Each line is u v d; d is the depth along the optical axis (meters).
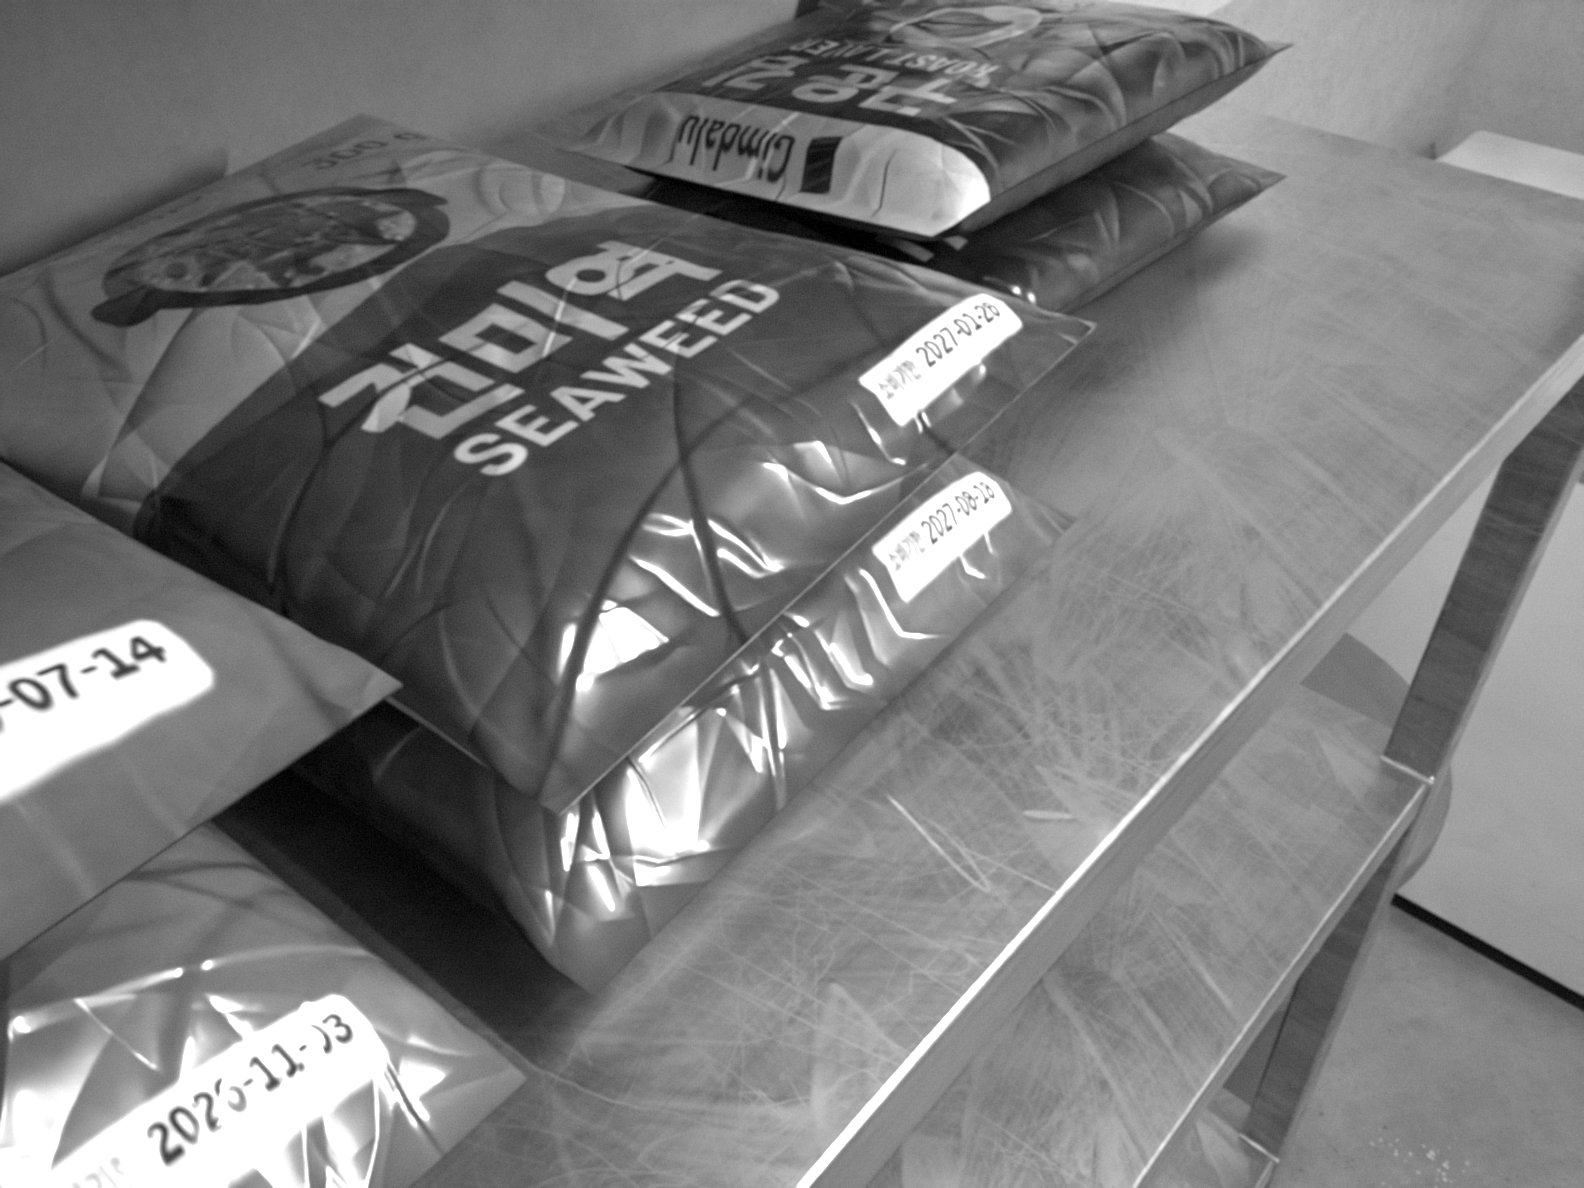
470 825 0.382
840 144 0.593
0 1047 0.282
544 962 0.396
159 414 0.426
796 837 0.429
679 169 0.637
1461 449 0.583
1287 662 0.500
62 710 0.223
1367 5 1.714
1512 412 0.605
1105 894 0.449
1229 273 0.690
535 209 0.527
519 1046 0.377
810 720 0.431
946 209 0.560
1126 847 0.445
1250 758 0.949
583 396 0.408
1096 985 0.817
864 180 0.582
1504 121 2.131
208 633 0.238
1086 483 0.564
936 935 0.404
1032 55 0.642
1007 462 0.574
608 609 0.355
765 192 0.604
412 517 0.373
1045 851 0.427
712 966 0.395
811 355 0.423
